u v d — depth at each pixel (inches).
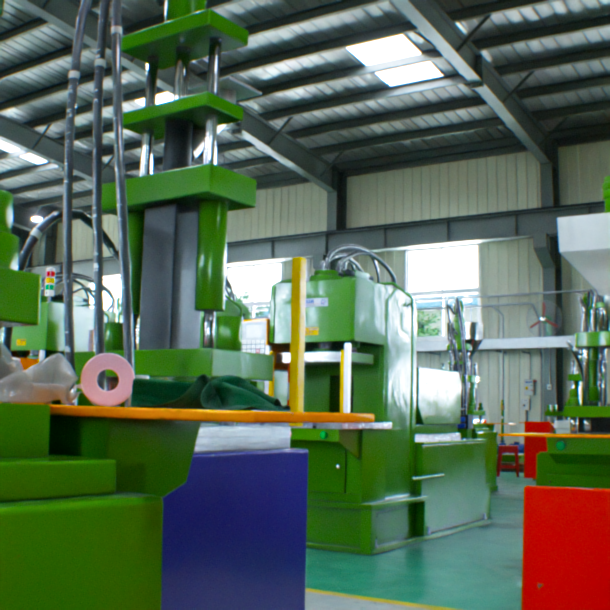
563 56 571.56
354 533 217.12
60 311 290.50
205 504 78.76
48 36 601.27
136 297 95.48
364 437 218.77
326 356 223.48
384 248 741.46
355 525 217.24
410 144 748.25
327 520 221.94
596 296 207.18
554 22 531.92
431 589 170.94
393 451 233.35
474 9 525.13
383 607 154.36
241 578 82.47
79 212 90.53
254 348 235.54
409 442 241.44
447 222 713.08
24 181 921.50
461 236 708.05
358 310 221.38
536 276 694.36
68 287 83.38
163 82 602.61
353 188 801.59
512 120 613.61
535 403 682.61
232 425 87.02
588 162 679.21
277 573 87.40
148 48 97.32
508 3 512.44
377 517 221.15
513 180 714.56
